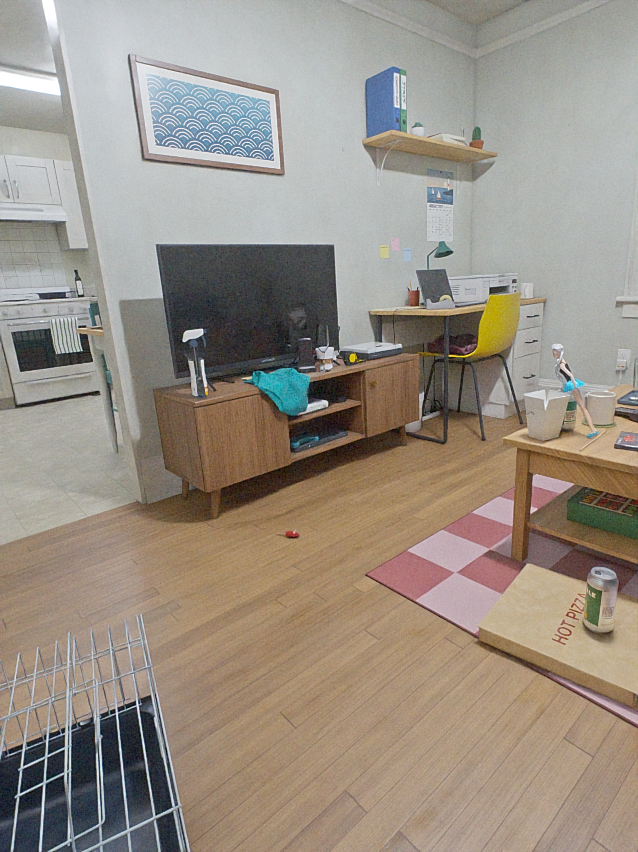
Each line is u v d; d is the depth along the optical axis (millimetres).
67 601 1550
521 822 853
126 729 980
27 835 876
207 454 1900
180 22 1982
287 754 1002
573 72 2801
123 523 2055
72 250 4904
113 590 1593
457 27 3037
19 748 908
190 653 1296
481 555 1656
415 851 819
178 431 2006
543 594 1368
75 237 4684
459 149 2941
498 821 857
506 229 3299
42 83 3457
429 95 2980
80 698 1172
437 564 1619
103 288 1974
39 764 917
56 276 4917
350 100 2601
